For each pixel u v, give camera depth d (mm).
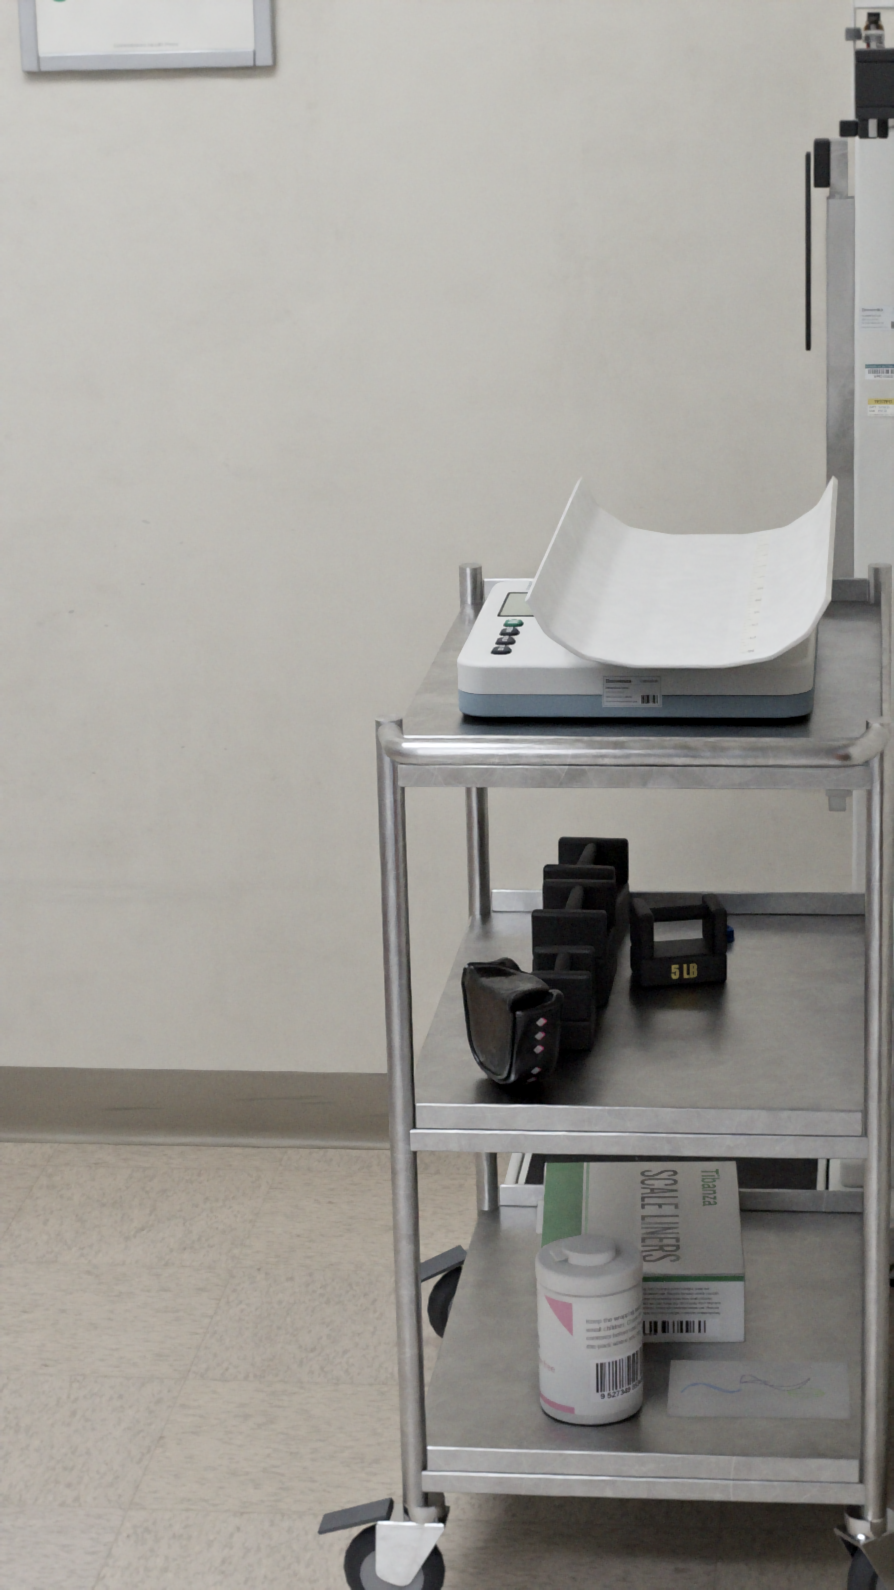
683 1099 3174
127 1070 4459
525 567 4208
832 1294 3576
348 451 4194
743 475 4143
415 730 3133
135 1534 3450
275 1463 3593
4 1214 4261
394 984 3079
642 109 4035
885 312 3773
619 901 3593
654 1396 3357
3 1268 4100
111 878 4389
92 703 4325
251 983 4406
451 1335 3506
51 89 4113
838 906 3684
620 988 3479
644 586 3308
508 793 4292
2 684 4333
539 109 4049
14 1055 4475
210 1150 4448
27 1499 3529
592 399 4139
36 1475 3580
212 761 4328
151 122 4109
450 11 4030
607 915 3501
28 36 4081
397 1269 3162
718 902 3485
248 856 4358
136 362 4195
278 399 4186
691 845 4283
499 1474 3210
